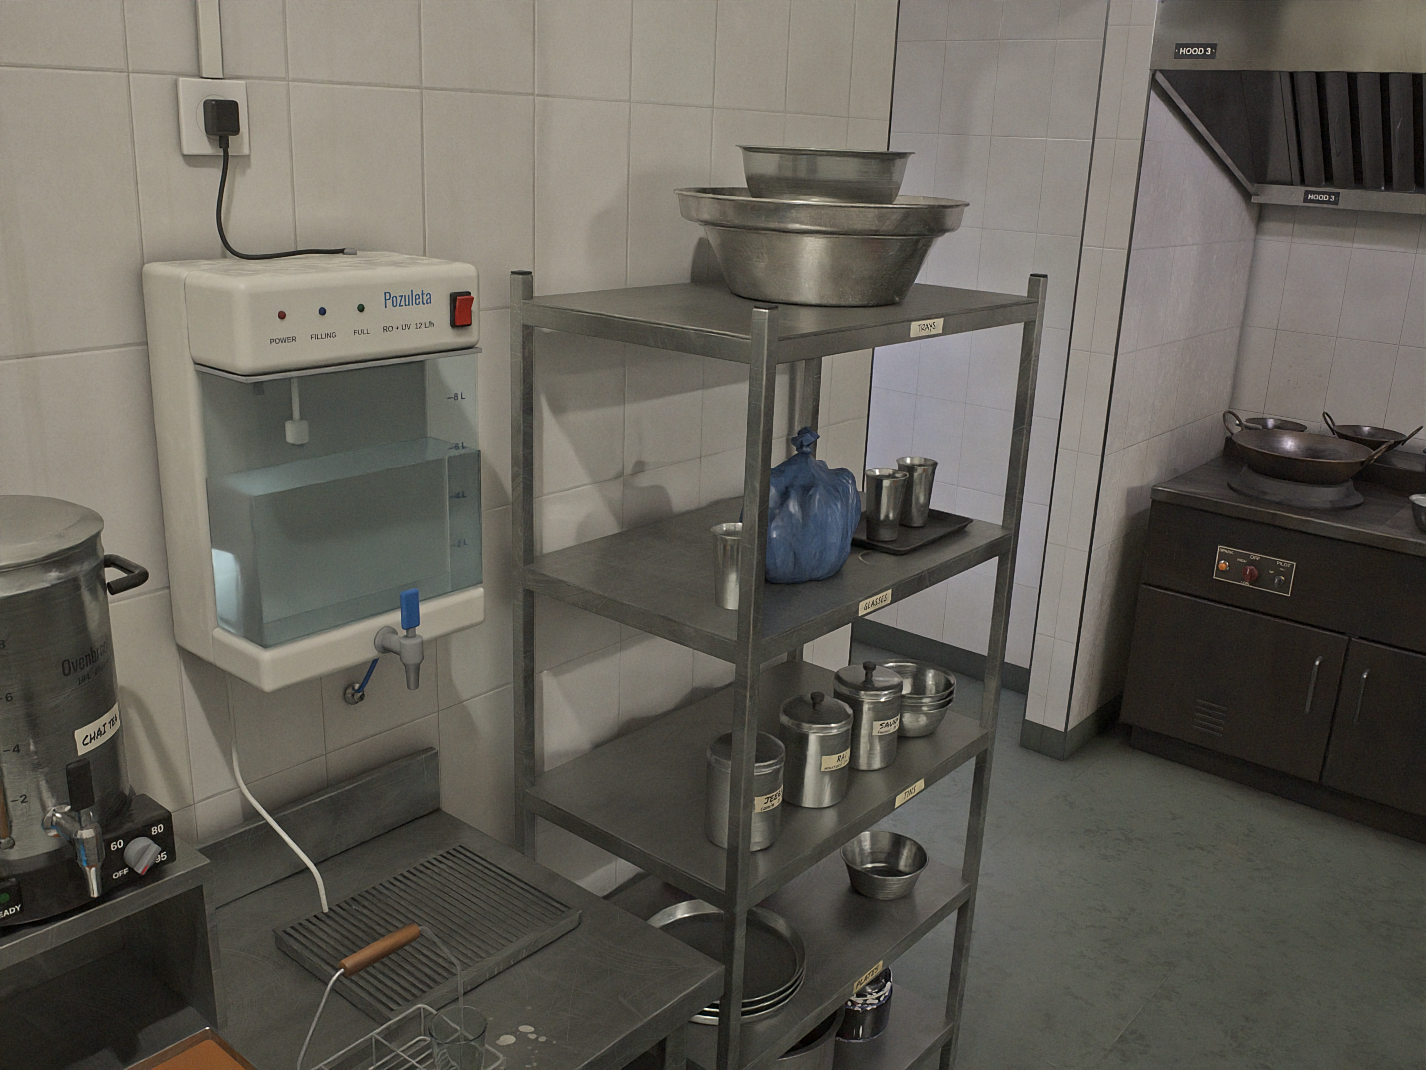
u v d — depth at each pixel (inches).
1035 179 161.60
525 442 73.65
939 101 167.91
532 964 62.06
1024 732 161.82
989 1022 110.58
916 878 91.85
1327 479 146.29
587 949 63.41
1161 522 152.38
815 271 71.43
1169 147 142.65
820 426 100.84
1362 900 130.78
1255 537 145.45
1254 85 151.87
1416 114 145.00
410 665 59.39
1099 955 120.45
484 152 69.59
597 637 85.86
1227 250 164.88
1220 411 176.96
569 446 79.77
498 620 78.38
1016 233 164.82
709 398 89.38
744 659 65.64
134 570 52.37
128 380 57.07
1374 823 145.23
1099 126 139.53
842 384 101.93
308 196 61.97
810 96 90.56
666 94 79.39
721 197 69.82
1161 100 138.13
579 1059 55.73
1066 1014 111.93
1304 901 130.33
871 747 83.79
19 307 52.71
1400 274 162.09
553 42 71.54
